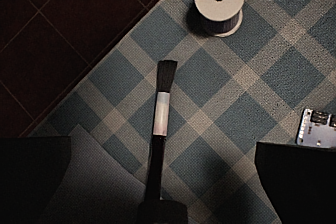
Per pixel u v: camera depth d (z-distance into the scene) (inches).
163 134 10.50
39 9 49.80
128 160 11.13
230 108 10.73
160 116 10.52
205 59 10.92
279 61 10.58
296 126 10.41
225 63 10.82
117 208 11.06
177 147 10.91
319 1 10.49
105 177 11.17
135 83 11.22
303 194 4.82
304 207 4.79
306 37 10.50
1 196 4.37
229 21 9.72
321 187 4.40
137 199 10.96
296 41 10.53
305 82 10.43
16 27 50.13
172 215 2.66
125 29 47.63
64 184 11.31
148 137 11.07
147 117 11.11
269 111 10.55
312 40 10.47
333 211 4.17
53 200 11.32
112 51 11.46
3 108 49.77
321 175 4.40
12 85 49.75
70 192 11.30
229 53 10.82
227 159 10.66
